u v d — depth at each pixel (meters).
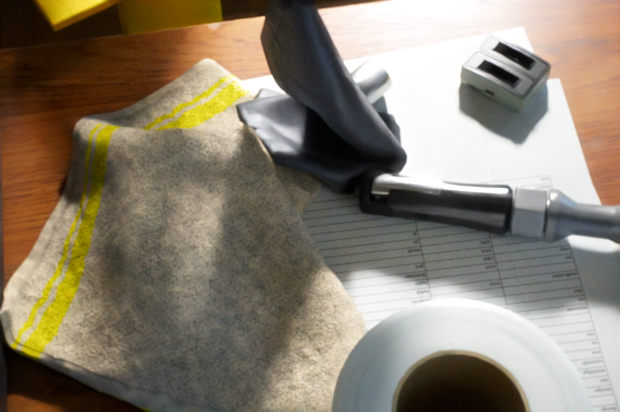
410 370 0.725
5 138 0.955
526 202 0.874
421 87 0.981
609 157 0.942
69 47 1.006
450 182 0.891
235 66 0.994
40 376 0.841
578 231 0.877
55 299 0.865
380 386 0.719
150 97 0.969
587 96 0.975
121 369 0.822
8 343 0.836
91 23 2.240
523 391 0.718
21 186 0.929
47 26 2.237
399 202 0.886
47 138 0.954
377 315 0.865
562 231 0.873
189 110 0.958
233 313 0.837
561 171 0.934
